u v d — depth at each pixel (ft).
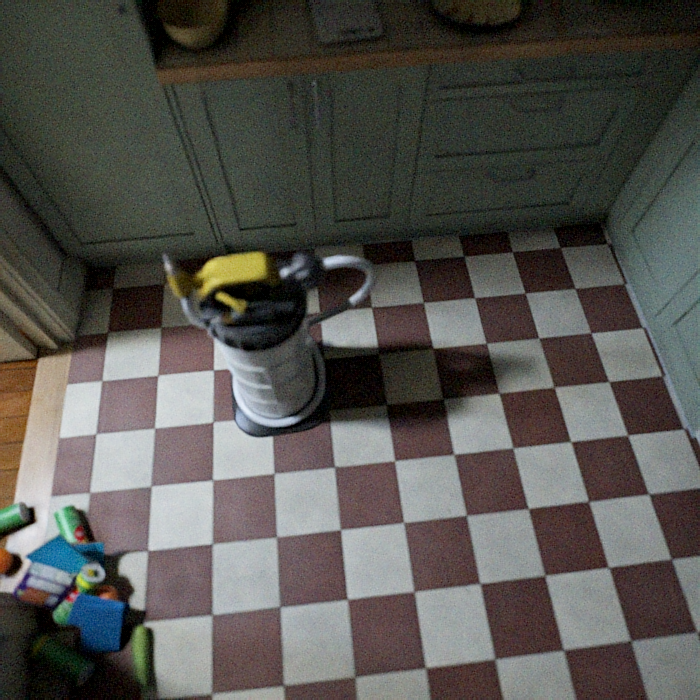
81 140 5.148
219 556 5.467
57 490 5.784
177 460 5.932
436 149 5.695
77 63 4.472
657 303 6.072
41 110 4.817
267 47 4.591
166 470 5.881
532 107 5.339
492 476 5.828
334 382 6.357
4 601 4.703
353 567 5.411
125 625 5.176
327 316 5.604
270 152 5.530
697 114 5.143
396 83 4.973
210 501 5.724
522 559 5.434
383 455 5.946
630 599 5.252
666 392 6.269
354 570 5.398
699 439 5.598
